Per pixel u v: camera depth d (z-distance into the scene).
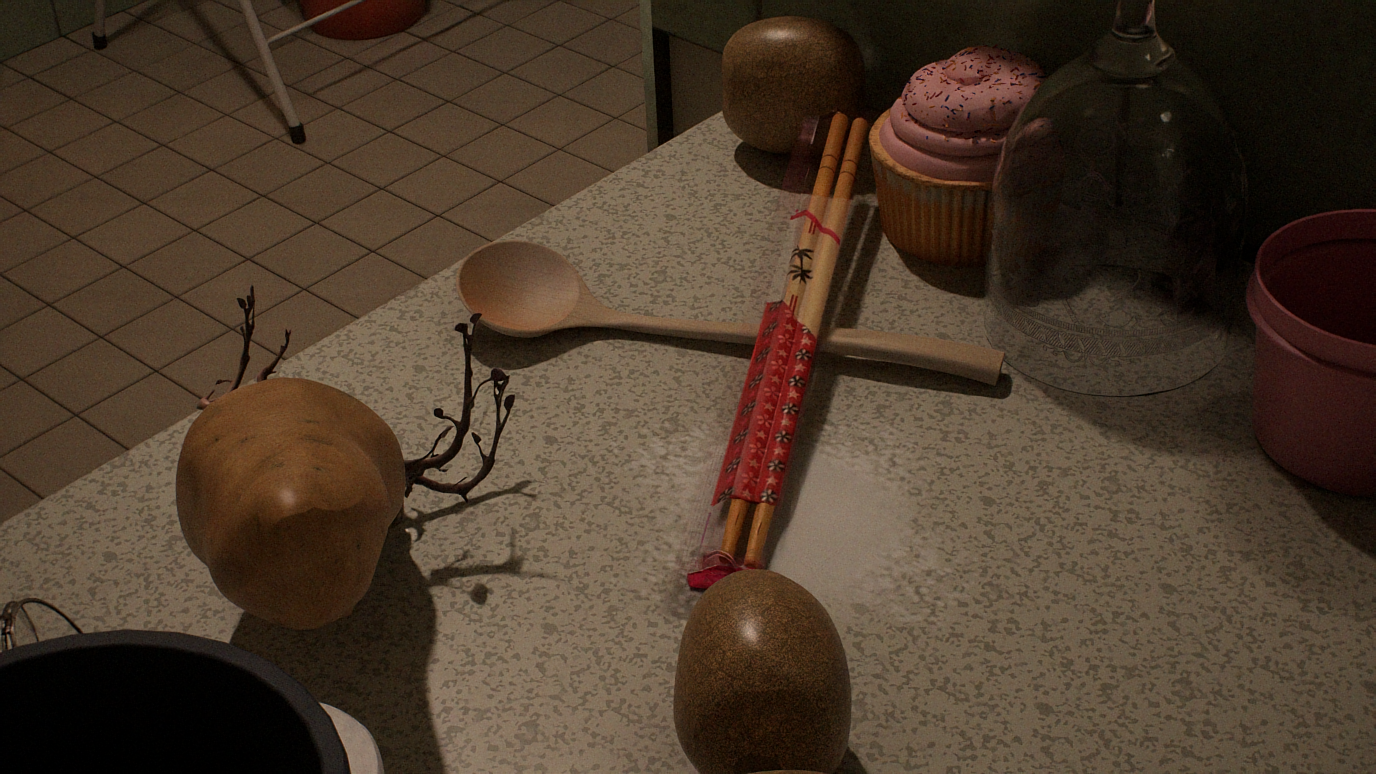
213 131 2.633
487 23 2.860
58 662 0.309
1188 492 0.541
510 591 0.520
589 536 0.536
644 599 0.515
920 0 0.679
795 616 0.440
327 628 0.511
